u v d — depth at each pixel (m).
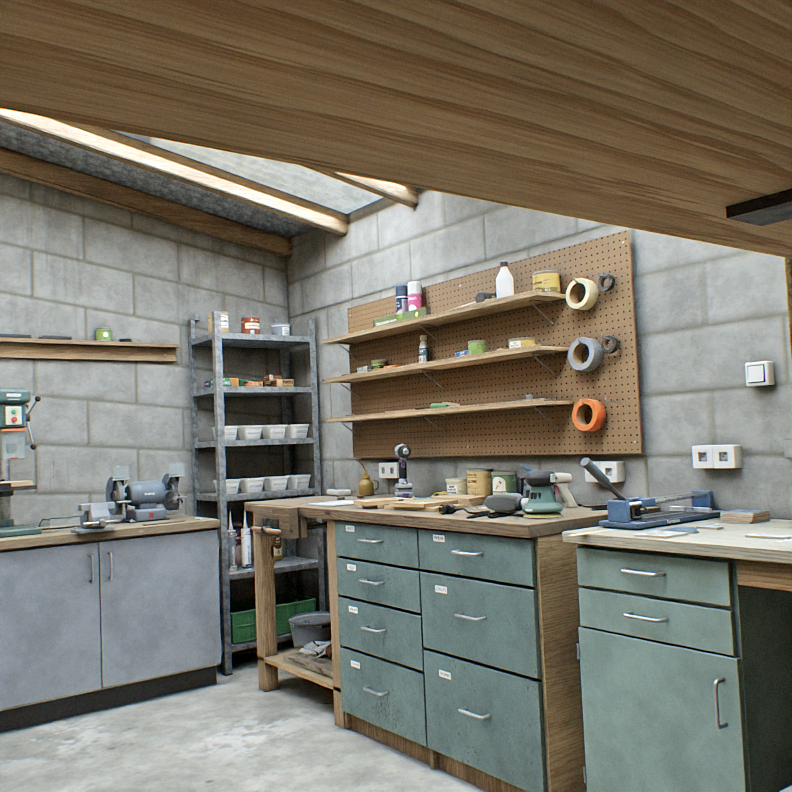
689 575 2.090
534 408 3.225
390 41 0.152
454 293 3.607
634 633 2.226
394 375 3.878
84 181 4.156
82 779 2.897
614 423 2.915
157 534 3.828
